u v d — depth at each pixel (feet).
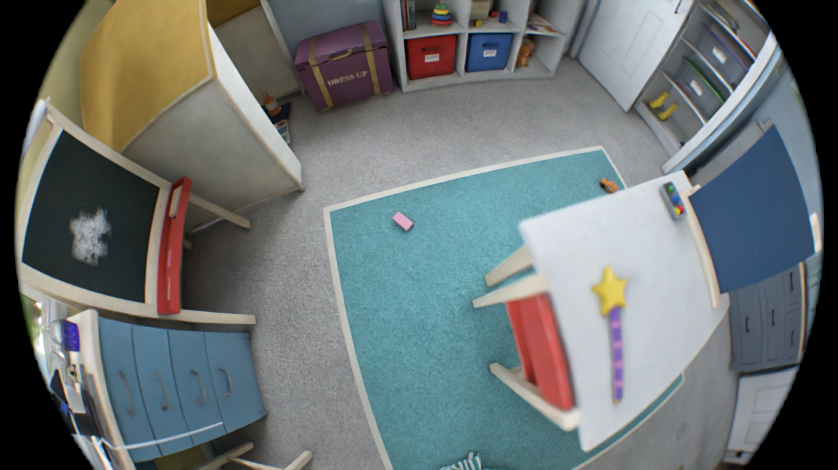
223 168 2.450
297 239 3.194
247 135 2.201
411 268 2.984
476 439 2.167
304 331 2.737
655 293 1.170
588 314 1.178
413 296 2.859
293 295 2.908
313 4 2.867
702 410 1.501
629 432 1.851
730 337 1.918
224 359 1.975
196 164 2.169
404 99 4.118
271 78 3.844
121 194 1.190
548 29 3.291
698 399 1.666
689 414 1.603
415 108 4.013
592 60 4.293
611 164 3.489
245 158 2.482
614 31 3.150
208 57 1.268
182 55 1.140
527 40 4.242
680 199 1.351
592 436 0.878
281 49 3.355
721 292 0.992
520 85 4.257
